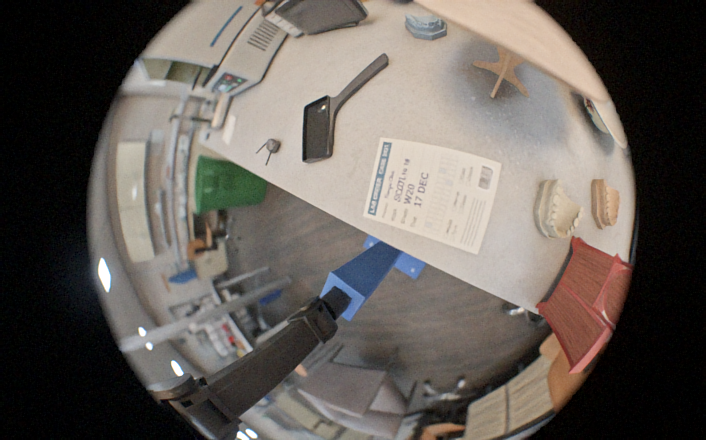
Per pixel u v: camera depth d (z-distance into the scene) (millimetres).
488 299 779
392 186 188
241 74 242
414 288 1014
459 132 145
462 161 149
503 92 106
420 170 171
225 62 179
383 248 605
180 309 2167
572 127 59
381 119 183
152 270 1224
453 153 152
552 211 84
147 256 1030
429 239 176
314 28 182
